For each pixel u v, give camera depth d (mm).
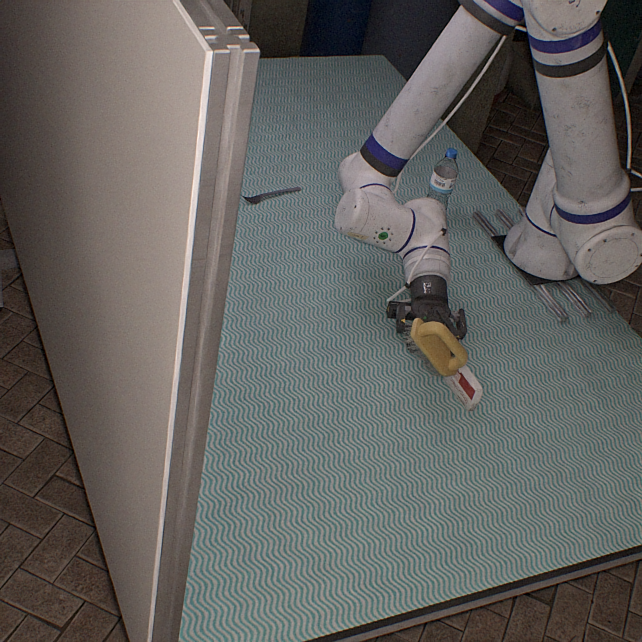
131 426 1207
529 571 1662
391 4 3979
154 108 905
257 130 2640
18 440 2784
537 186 2224
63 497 2660
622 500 1825
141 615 1322
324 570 1593
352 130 2729
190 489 1116
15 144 1850
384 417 1886
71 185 1360
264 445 1778
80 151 1265
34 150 1636
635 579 2785
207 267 908
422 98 1925
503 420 1936
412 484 1767
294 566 1589
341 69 3010
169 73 844
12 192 1998
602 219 1981
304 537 1637
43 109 1491
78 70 1204
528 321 2196
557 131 1867
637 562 2833
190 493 1121
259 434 1797
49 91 1419
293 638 1489
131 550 1324
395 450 1824
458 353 1852
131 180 1028
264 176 2470
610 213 1974
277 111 2739
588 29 1699
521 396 1999
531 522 1746
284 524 1650
